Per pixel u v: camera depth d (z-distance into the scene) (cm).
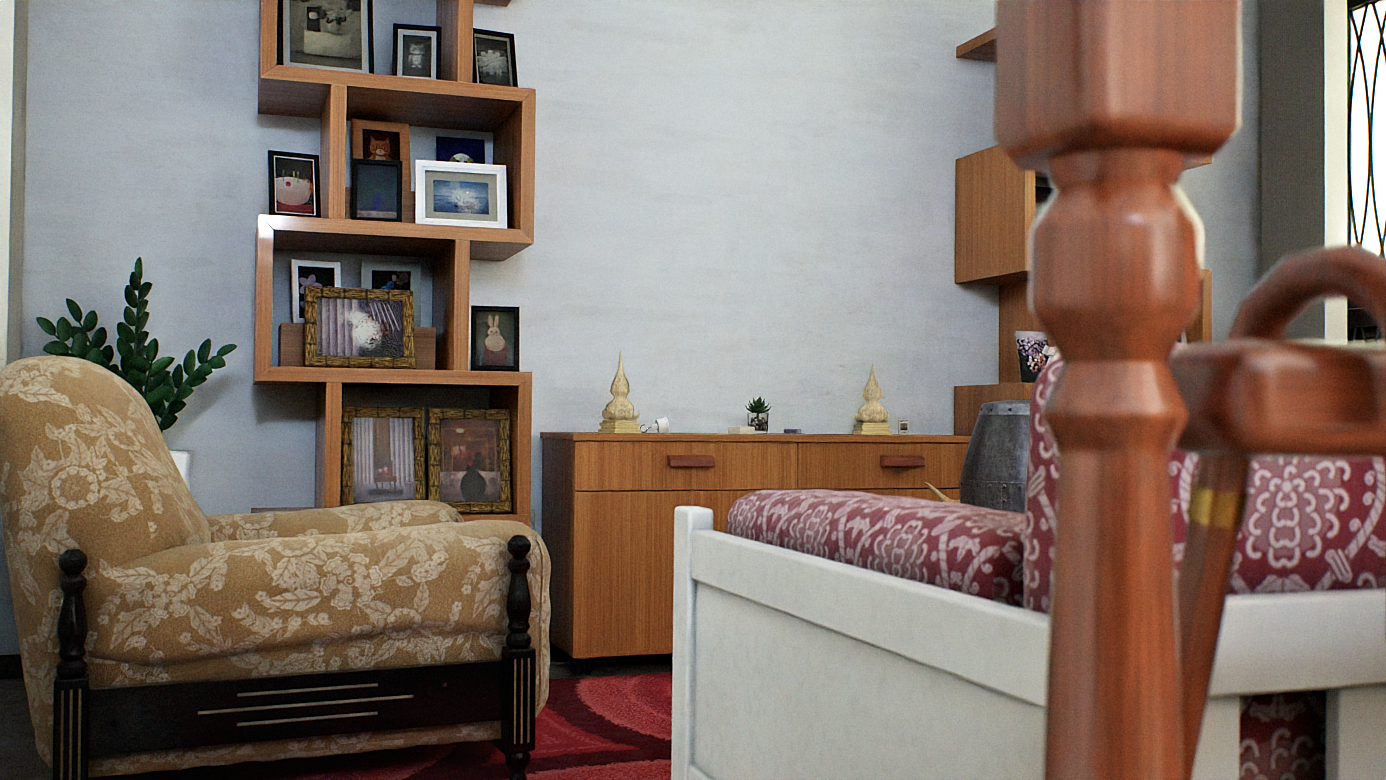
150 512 239.6
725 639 153.4
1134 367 47.8
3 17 325.9
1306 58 473.3
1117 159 47.5
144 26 375.4
